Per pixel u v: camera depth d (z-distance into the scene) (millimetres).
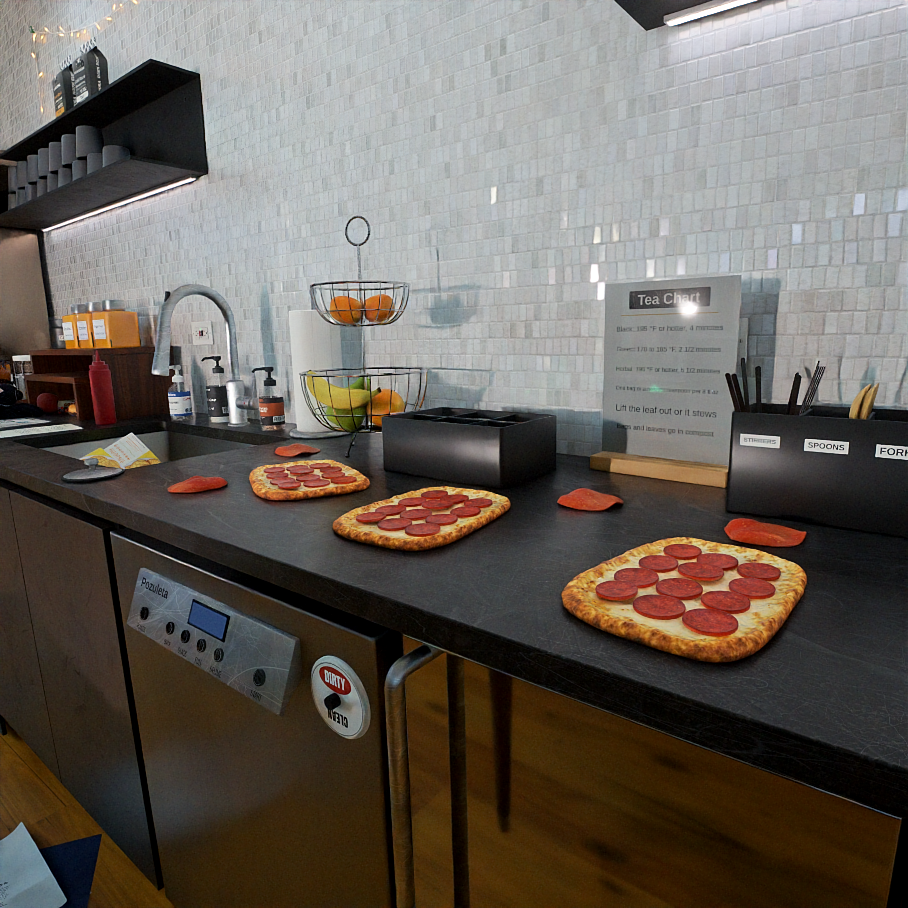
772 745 361
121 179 1770
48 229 2446
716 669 423
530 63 1091
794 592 515
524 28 1086
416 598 550
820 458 710
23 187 2241
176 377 1764
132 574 940
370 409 1198
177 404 1764
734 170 920
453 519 745
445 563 632
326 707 645
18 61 2426
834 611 503
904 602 515
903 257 812
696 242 971
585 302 1105
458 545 685
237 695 798
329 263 1496
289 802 763
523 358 1204
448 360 1320
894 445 663
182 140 1786
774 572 560
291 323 1410
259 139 1581
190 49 1702
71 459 1239
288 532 744
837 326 873
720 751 383
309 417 1432
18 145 2209
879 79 794
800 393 917
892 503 673
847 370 874
